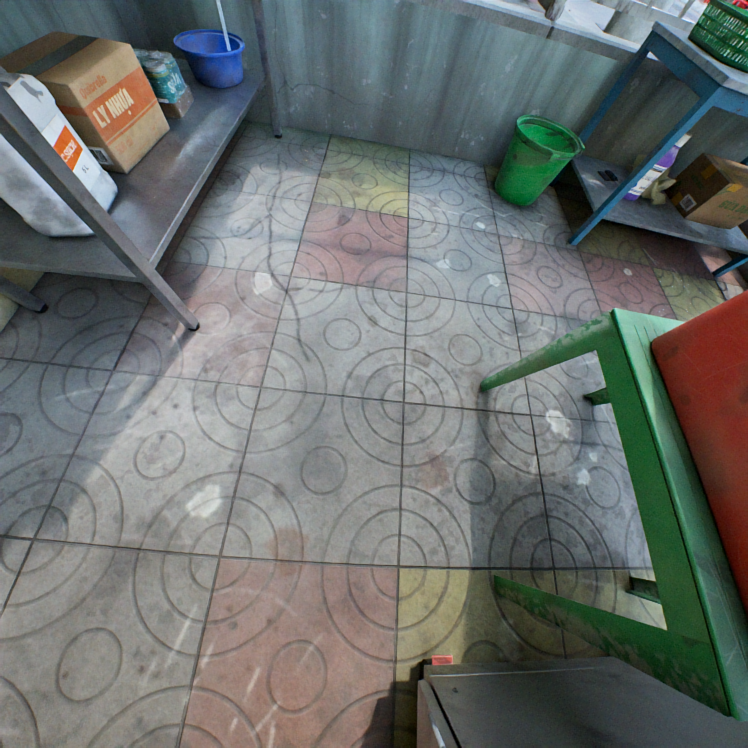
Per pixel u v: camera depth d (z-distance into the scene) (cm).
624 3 84.1
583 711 33.4
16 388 62.1
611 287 108.0
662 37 79.9
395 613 55.3
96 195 56.4
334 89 109.7
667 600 29.4
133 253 49.8
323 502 62.2
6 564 48.9
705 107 68.9
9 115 28.8
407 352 81.6
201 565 54.0
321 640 51.8
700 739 28.9
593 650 56.8
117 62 57.5
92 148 60.5
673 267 121.2
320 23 92.0
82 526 53.4
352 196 107.8
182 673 46.8
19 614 46.3
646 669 29.9
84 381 65.2
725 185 97.0
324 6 88.1
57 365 65.7
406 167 121.8
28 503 53.5
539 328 93.0
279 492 61.7
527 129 111.8
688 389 33.8
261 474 62.7
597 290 105.9
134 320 73.6
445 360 82.3
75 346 68.3
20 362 64.6
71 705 42.7
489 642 55.2
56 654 45.0
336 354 78.1
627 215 104.6
